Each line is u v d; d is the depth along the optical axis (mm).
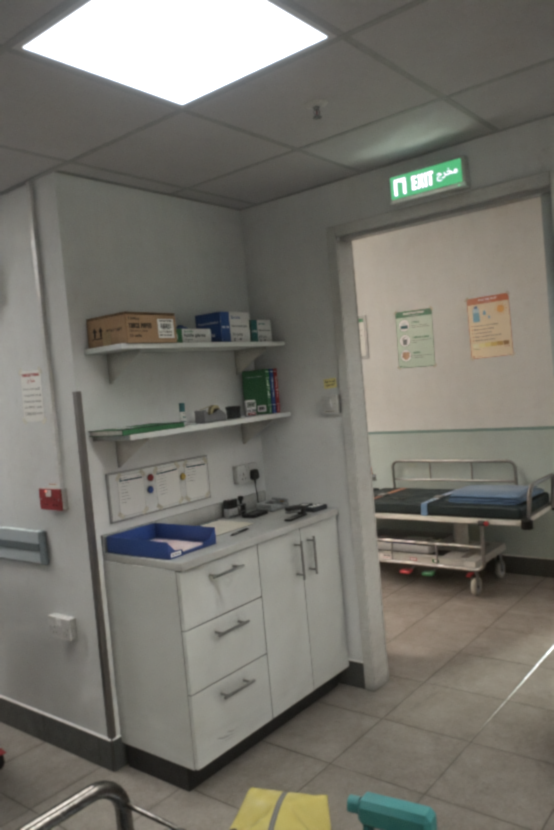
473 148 2703
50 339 2737
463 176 2692
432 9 1699
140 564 2581
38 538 2880
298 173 2936
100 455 2739
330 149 2666
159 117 2210
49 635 2931
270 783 2548
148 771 2678
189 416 3127
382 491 5105
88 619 2746
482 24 1796
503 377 4738
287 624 2918
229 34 1729
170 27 1671
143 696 2640
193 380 3156
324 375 3235
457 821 2241
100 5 1551
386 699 3122
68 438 2721
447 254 4908
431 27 1787
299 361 3317
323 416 3259
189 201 3187
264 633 2800
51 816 954
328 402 3190
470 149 2711
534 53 1994
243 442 3394
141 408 2912
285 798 1880
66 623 2784
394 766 2586
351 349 3184
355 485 3170
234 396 3368
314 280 3222
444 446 5054
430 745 2708
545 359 4554
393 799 656
